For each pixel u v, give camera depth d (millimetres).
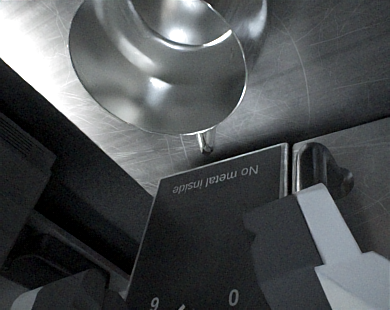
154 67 262
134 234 2385
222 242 268
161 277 279
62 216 2356
